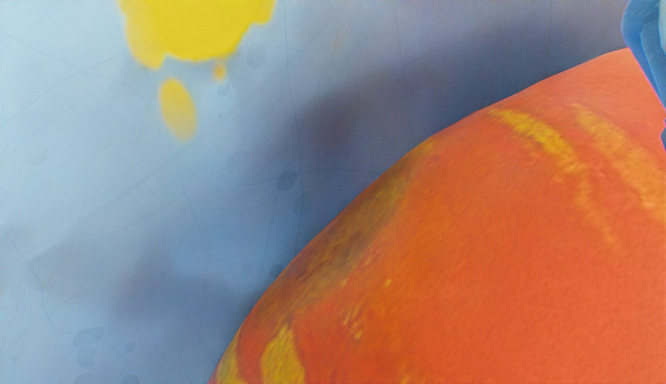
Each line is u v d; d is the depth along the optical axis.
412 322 0.256
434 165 0.282
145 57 0.286
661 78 0.064
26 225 0.294
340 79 0.317
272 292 0.300
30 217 0.293
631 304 0.244
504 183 0.267
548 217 0.258
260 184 0.321
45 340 0.313
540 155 0.269
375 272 0.268
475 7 0.326
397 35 0.319
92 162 0.294
